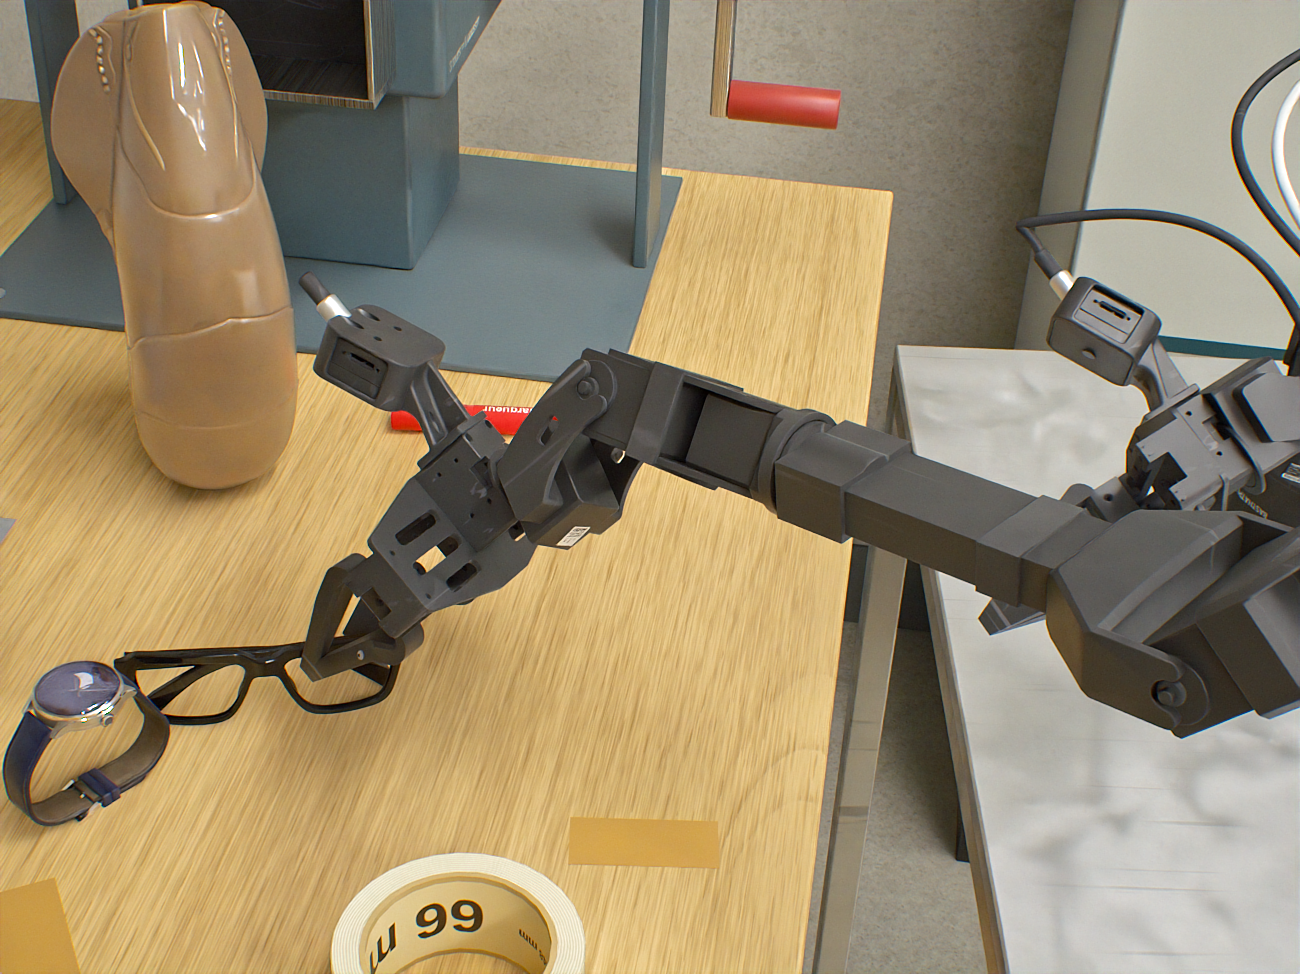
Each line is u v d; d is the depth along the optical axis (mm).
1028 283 2118
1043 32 2005
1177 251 1652
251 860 890
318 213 1315
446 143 1379
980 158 2095
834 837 1584
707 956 854
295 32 1175
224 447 1069
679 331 1291
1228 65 1553
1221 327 1687
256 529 1095
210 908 866
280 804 920
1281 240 1632
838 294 1340
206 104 981
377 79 1139
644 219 1323
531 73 2121
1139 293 1681
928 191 2127
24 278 1303
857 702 1497
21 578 1051
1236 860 951
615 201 1428
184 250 995
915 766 2265
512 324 1278
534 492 850
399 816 917
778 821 924
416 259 1333
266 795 925
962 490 751
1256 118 1575
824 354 1274
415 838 906
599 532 893
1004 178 2104
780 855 906
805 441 784
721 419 810
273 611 1037
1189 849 955
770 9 2037
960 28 2016
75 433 1166
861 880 2115
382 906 807
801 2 2027
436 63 1174
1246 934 912
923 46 2033
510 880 822
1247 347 1693
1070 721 1029
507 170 1462
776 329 1298
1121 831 964
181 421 1050
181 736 956
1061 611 682
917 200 2135
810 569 1085
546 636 1029
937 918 2074
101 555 1071
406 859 895
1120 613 664
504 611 1044
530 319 1284
